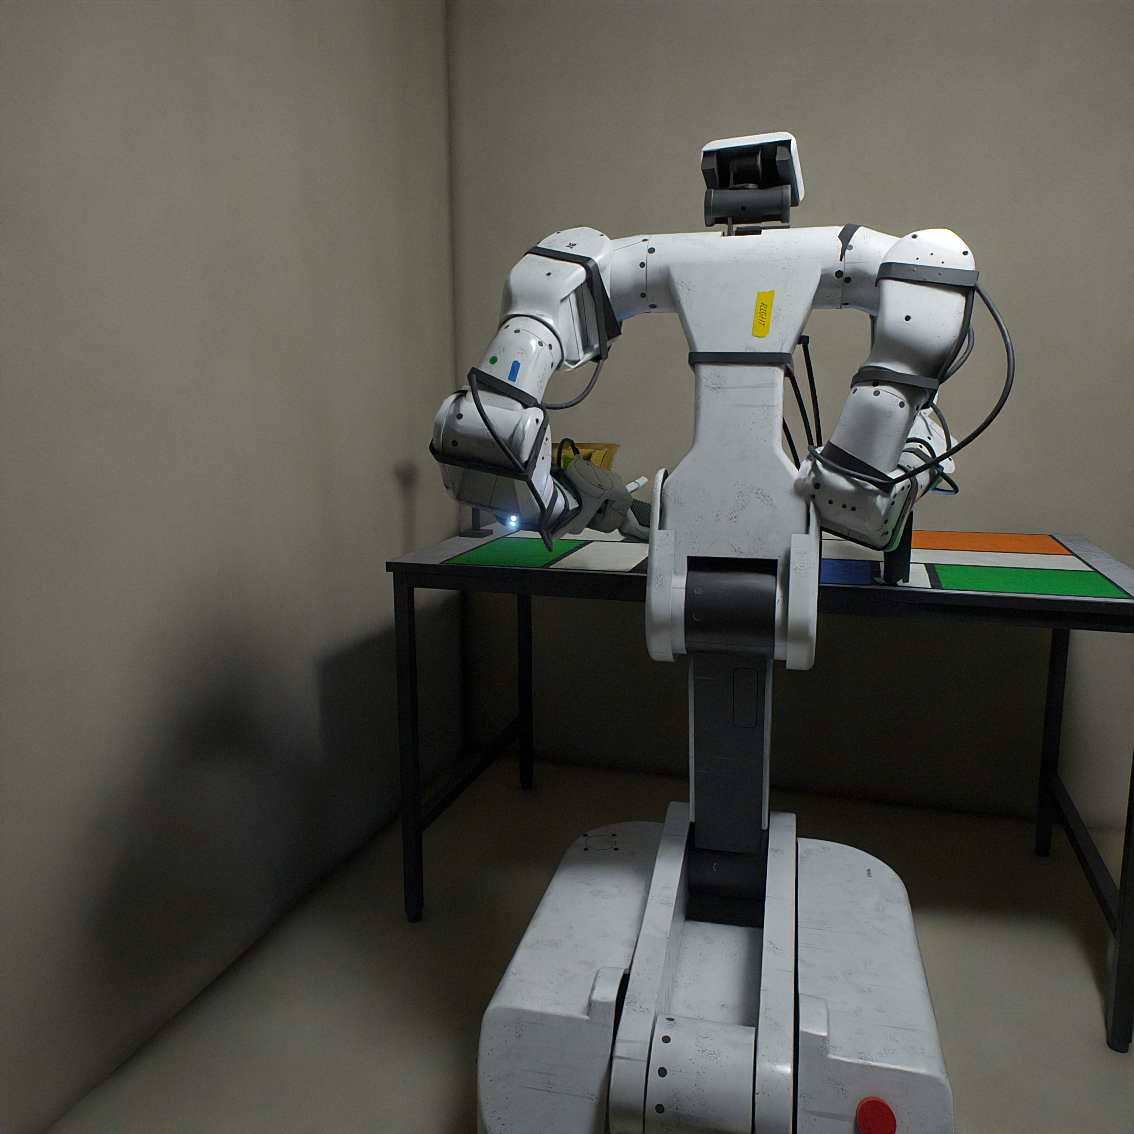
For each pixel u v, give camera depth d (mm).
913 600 1538
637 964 1150
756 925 1540
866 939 1227
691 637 1235
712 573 1233
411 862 1924
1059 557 1832
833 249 1174
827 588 1575
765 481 1206
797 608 1180
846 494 1162
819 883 1365
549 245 1231
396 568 1808
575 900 1320
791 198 1258
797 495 1198
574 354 1246
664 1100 1008
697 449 1224
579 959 1184
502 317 1195
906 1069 997
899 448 1153
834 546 1970
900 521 1198
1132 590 1532
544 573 1720
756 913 1536
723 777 1330
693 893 1556
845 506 1164
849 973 1156
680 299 1219
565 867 1411
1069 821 1931
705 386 1217
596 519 1545
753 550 1214
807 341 1279
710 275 1208
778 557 1207
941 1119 976
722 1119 992
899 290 1127
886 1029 1056
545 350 1159
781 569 1207
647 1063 1035
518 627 2522
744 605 1206
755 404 1204
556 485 1373
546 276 1183
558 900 1320
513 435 1103
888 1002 1102
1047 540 2041
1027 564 1758
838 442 1170
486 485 1201
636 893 1338
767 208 1219
